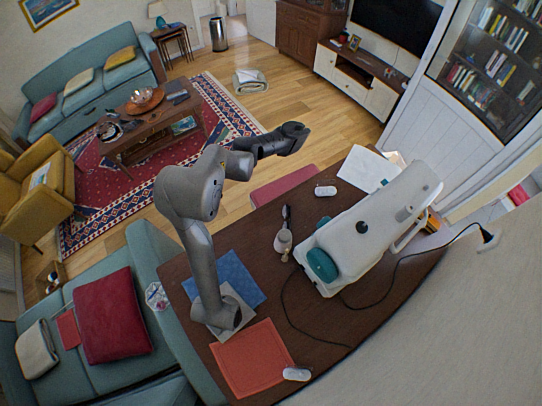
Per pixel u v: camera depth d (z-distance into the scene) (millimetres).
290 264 637
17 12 725
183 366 596
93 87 1721
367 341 531
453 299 374
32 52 1240
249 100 2133
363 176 786
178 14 2191
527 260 225
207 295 371
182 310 566
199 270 322
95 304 703
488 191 1060
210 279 346
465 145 1040
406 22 1293
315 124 1969
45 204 1026
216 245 662
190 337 530
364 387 326
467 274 406
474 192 1149
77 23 1427
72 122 1773
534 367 80
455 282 430
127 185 1640
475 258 430
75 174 1710
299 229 689
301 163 1749
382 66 1728
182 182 231
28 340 580
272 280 615
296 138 583
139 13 1864
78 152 1852
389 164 817
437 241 663
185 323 548
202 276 333
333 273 373
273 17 2380
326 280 389
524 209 342
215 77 2374
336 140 1878
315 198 740
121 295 745
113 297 731
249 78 2054
